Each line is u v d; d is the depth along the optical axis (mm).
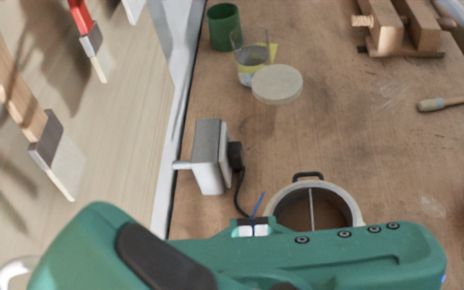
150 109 541
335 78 810
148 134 528
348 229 202
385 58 833
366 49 853
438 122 701
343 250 180
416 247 167
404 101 746
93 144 365
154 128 555
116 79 426
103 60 339
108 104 404
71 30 319
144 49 521
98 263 79
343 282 137
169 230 678
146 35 530
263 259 180
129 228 92
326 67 834
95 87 373
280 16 979
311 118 749
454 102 709
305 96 788
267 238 201
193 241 204
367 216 606
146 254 89
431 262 142
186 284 91
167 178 690
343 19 943
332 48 873
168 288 84
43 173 273
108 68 350
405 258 162
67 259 82
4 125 223
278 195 511
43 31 270
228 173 645
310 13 974
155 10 652
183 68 842
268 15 989
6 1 201
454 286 495
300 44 895
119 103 434
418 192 616
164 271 89
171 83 651
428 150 665
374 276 137
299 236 200
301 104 775
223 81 847
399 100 749
